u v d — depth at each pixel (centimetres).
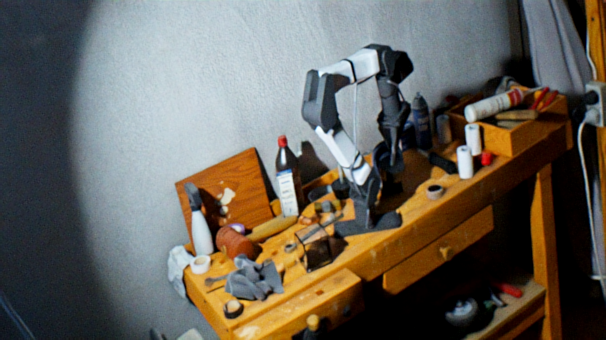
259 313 157.3
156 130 200.3
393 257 168.8
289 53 212.1
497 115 195.8
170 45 200.0
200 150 204.5
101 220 196.6
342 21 217.9
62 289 194.0
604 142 176.7
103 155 195.6
